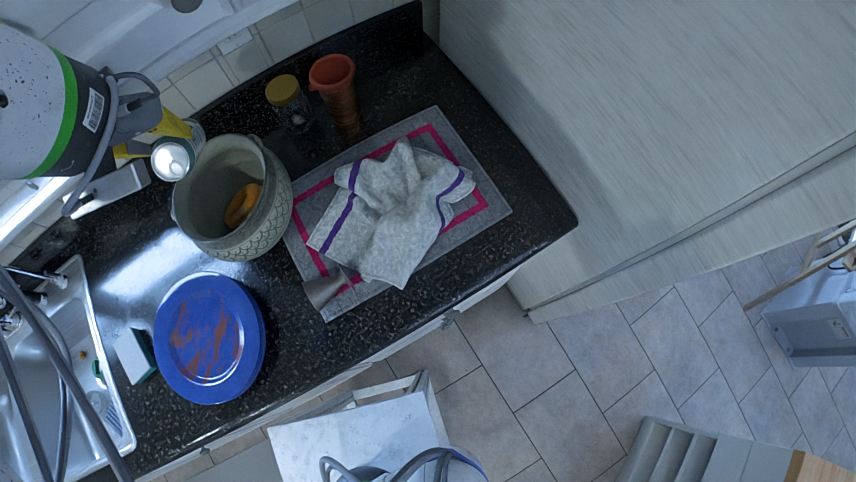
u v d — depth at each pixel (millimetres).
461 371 1544
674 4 302
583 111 562
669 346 1538
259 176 719
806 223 280
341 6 714
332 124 823
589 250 787
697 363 1507
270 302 717
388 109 830
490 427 1475
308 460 681
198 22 294
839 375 1423
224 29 338
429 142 800
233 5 319
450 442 1462
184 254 747
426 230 697
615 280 742
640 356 1533
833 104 205
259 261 740
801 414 1385
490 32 661
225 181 701
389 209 751
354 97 749
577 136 616
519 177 779
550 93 615
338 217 753
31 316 137
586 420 1466
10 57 127
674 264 536
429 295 717
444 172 702
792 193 284
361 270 699
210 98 725
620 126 501
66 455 176
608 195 623
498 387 1521
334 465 294
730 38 267
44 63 155
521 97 708
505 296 1625
